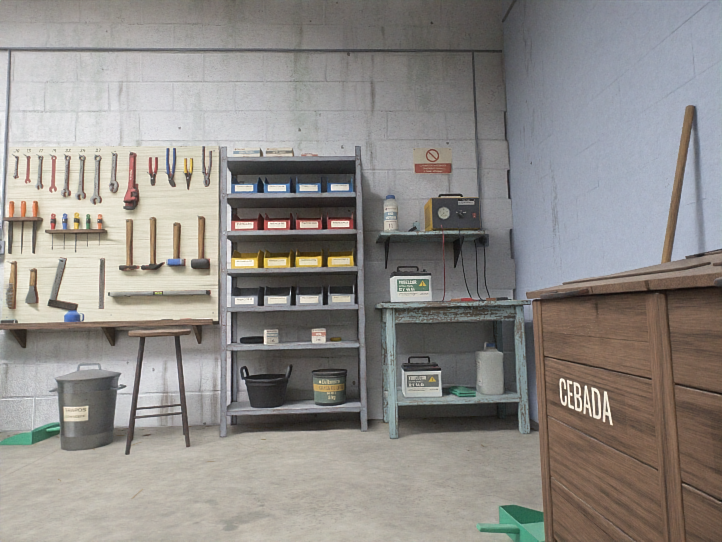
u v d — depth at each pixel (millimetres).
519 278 3067
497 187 3182
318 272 2824
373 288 3082
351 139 3163
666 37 1673
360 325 2757
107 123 3092
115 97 3110
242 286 3041
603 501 937
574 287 1001
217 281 3002
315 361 3022
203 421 2956
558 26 2475
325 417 2995
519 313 2637
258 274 2872
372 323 3064
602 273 2105
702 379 676
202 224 3004
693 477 697
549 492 1171
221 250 2756
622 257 1955
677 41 1621
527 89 2889
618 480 885
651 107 1761
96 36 3139
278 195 2805
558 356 1119
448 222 2854
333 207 3116
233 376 2974
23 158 3011
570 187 2380
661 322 754
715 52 1460
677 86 1624
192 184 3049
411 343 3062
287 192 2824
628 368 849
